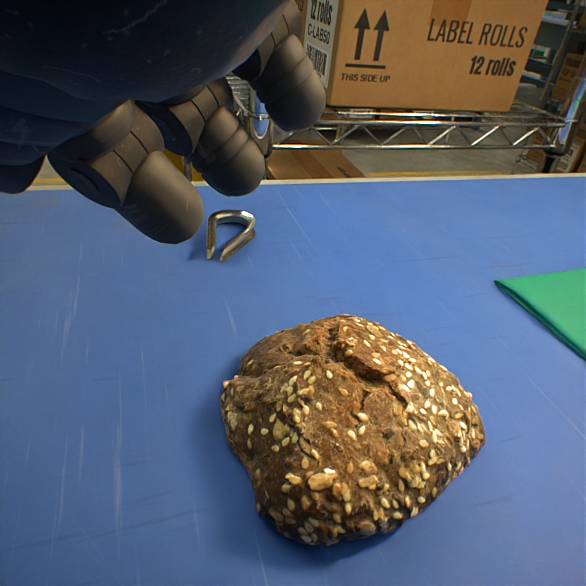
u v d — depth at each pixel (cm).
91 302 27.7
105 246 32.9
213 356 25.1
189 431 21.0
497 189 50.1
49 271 29.8
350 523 16.6
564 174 57.2
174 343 25.6
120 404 21.9
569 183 54.0
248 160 12.8
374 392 18.7
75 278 29.5
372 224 40.1
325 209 41.6
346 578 16.7
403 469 17.3
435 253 37.0
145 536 17.1
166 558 16.6
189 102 11.6
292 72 12.5
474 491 20.0
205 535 17.4
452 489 20.0
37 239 32.8
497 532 18.6
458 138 402.7
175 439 20.6
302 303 29.8
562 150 64.9
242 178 12.9
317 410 18.6
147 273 30.8
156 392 22.7
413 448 17.7
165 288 29.6
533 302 31.5
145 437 20.6
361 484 16.8
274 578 16.4
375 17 52.5
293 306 29.4
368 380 19.5
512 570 17.5
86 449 19.8
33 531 16.9
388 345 21.1
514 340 28.9
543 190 51.3
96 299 28.0
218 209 39.4
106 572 16.0
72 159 9.6
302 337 21.8
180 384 23.2
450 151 369.8
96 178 10.0
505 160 365.2
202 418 21.7
